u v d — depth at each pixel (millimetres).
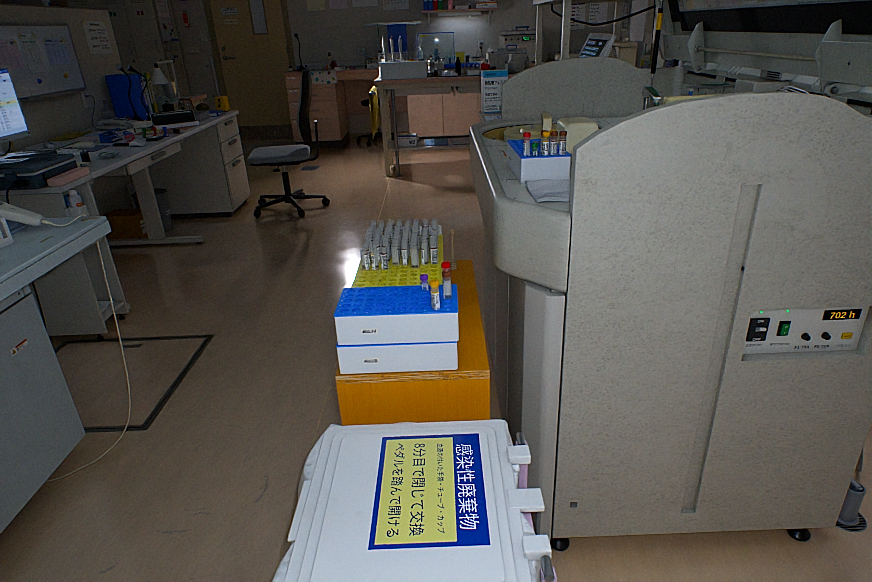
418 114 6552
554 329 1200
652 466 1364
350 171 5596
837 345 1263
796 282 1163
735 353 1233
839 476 1388
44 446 1702
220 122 4107
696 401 1285
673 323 1199
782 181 1072
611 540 1528
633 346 1221
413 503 865
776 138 1038
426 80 4966
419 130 6628
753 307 1186
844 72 1194
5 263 1263
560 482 1381
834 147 1047
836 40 1243
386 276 1240
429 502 866
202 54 6863
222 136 4134
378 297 1098
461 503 862
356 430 1036
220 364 2413
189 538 1584
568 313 1184
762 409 1298
